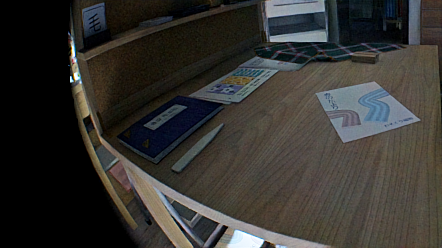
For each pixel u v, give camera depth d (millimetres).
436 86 635
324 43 986
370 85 636
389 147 407
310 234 238
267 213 256
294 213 264
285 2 1704
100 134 274
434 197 304
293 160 361
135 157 272
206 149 351
